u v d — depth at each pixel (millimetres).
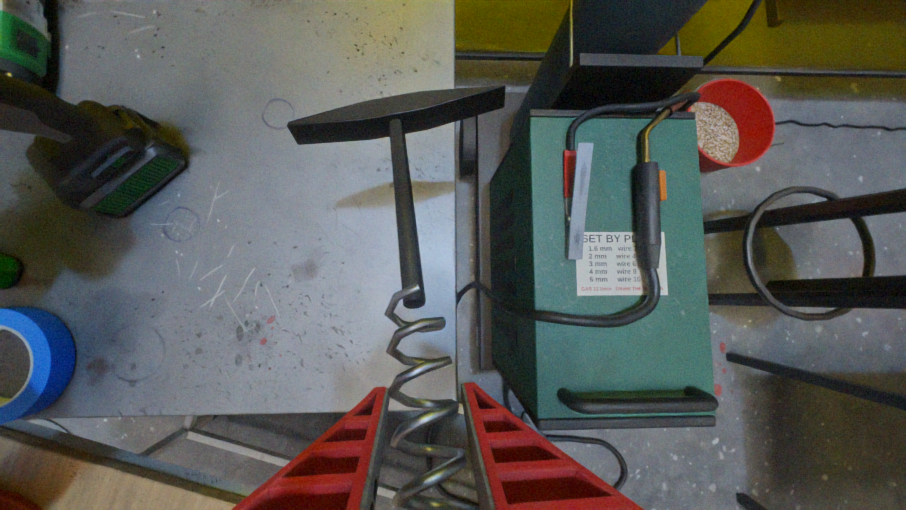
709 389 530
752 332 1173
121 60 354
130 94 351
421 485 87
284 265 343
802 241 1208
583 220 518
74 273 334
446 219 353
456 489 1091
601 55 483
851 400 1167
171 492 406
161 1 361
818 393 1165
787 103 1250
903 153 1252
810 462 1144
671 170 557
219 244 342
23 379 324
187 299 336
